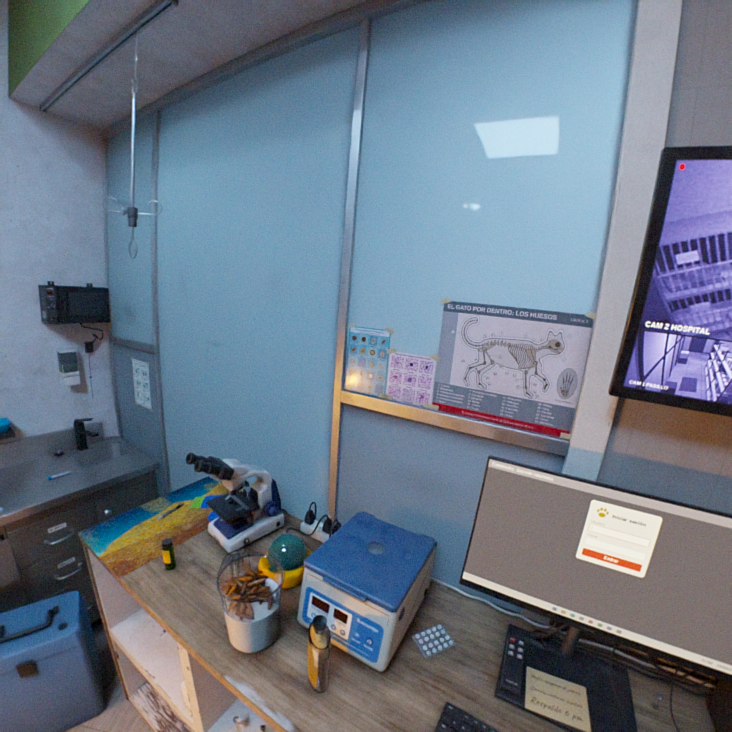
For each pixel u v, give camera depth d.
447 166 0.838
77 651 1.130
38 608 1.186
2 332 1.437
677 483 0.685
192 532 1.122
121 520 1.122
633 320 0.573
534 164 0.740
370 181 0.948
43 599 1.349
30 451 1.599
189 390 1.556
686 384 0.561
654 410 0.690
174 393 1.630
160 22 0.909
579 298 0.746
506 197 0.784
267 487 1.173
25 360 1.542
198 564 0.984
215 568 0.979
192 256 1.396
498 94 0.746
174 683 0.985
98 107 1.389
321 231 1.056
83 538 1.004
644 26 0.561
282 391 1.248
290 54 1.005
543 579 0.701
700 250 0.486
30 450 1.598
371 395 1.061
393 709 0.638
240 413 1.390
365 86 0.897
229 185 1.226
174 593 0.865
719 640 0.542
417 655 0.767
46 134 1.421
